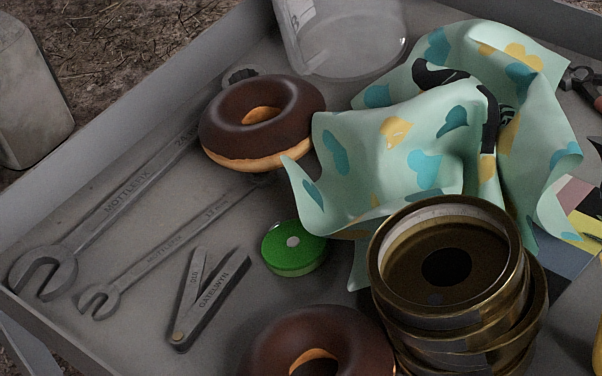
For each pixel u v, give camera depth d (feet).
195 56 3.277
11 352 3.163
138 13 8.452
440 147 2.824
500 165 2.671
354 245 2.800
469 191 2.797
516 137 2.607
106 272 2.914
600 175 2.789
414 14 3.375
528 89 2.679
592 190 2.750
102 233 3.002
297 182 2.753
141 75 7.928
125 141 3.209
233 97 3.087
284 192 2.978
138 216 3.031
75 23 8.534
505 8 3.197
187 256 2.893
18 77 7.122
